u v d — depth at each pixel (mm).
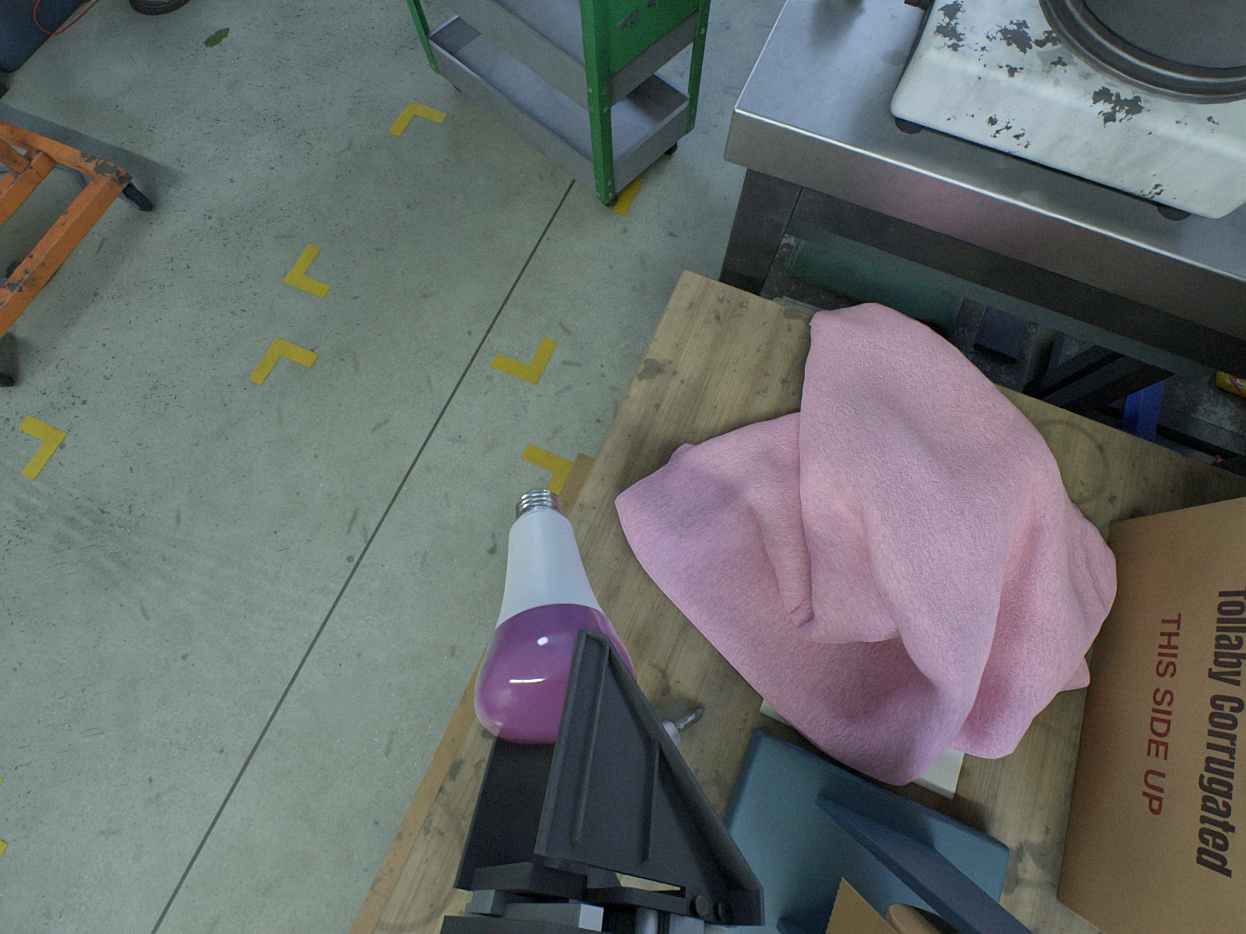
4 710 1118
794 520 372
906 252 459
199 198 1477
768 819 334
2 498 1246
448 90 1573
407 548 1204
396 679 1128
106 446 1279
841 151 385
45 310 1385
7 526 1227
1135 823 308
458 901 342
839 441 365
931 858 296
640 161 1354
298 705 1116
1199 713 295
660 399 435
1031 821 350
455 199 1464
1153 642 336
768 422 410
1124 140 322
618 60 1053
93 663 1143
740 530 379
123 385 1322
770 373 441
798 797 337
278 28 1653
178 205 1471
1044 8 329
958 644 321
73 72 1615
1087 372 1068
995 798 354
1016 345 1155
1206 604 312
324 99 1569
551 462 1254
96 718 1112
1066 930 333
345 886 1026
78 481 1255
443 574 1187
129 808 1065
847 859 327
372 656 1142
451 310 1369
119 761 1089
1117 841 314
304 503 1235
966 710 318
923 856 292
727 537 380
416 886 344
